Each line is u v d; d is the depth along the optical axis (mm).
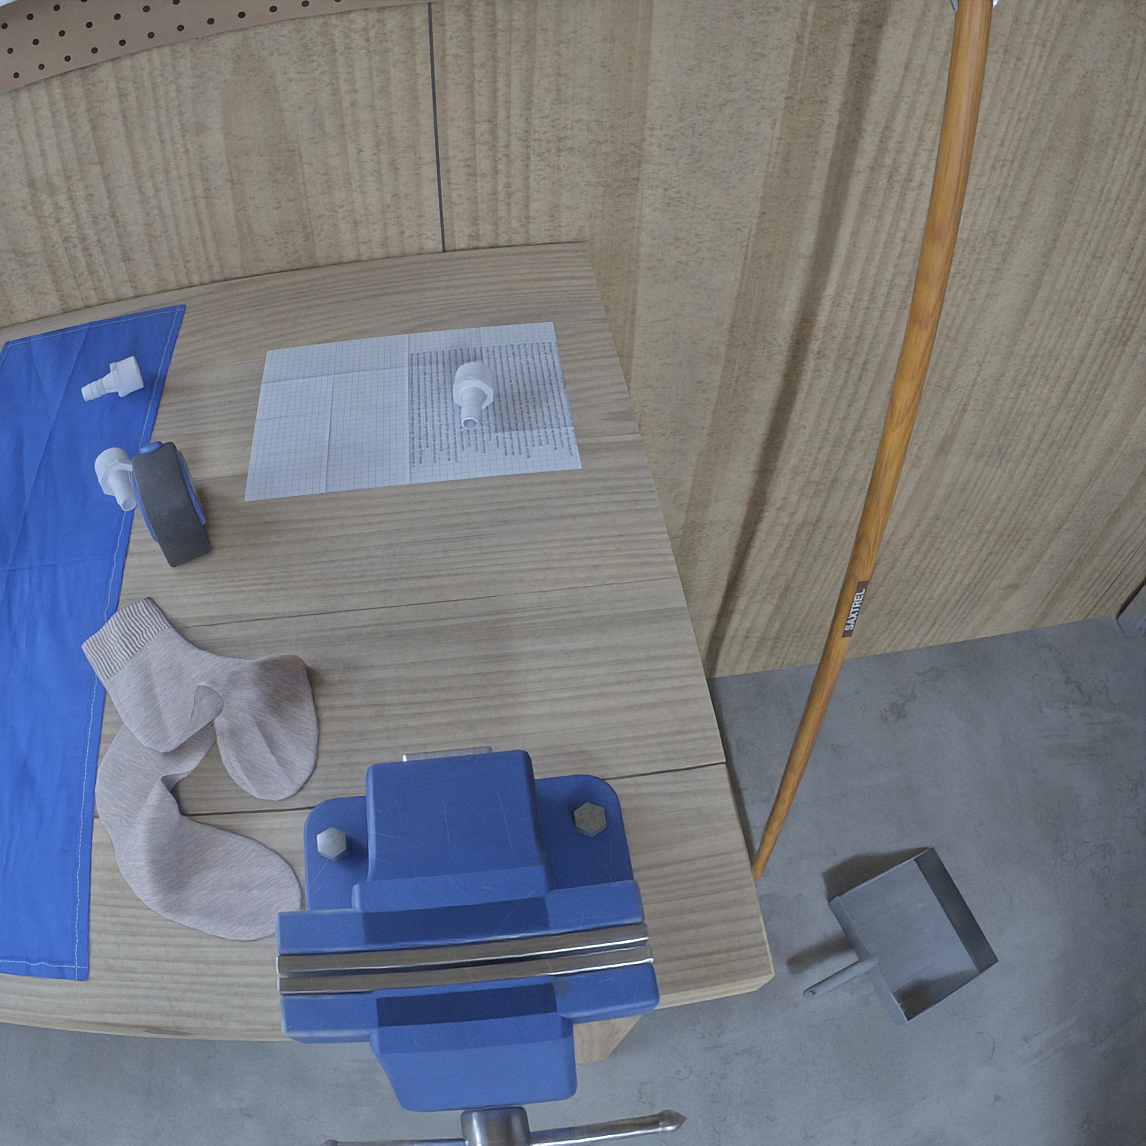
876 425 1079
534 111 686
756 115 712
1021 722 1506
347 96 643
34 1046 1075
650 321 901
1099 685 1553
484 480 615
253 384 672
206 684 469
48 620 532
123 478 581
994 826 1384
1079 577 1496
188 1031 390
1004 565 1410
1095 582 1525
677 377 971
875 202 802
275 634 536
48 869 430
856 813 1405
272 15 546
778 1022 1194
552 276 762
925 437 1110
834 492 1179
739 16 626
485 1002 298
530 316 726
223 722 491
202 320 724
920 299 656
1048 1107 1068
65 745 479
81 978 393
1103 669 1576
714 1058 1161
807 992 1170
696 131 721
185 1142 1022
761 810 1409
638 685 523
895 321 938
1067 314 949
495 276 760
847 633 923
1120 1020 1146
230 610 545
